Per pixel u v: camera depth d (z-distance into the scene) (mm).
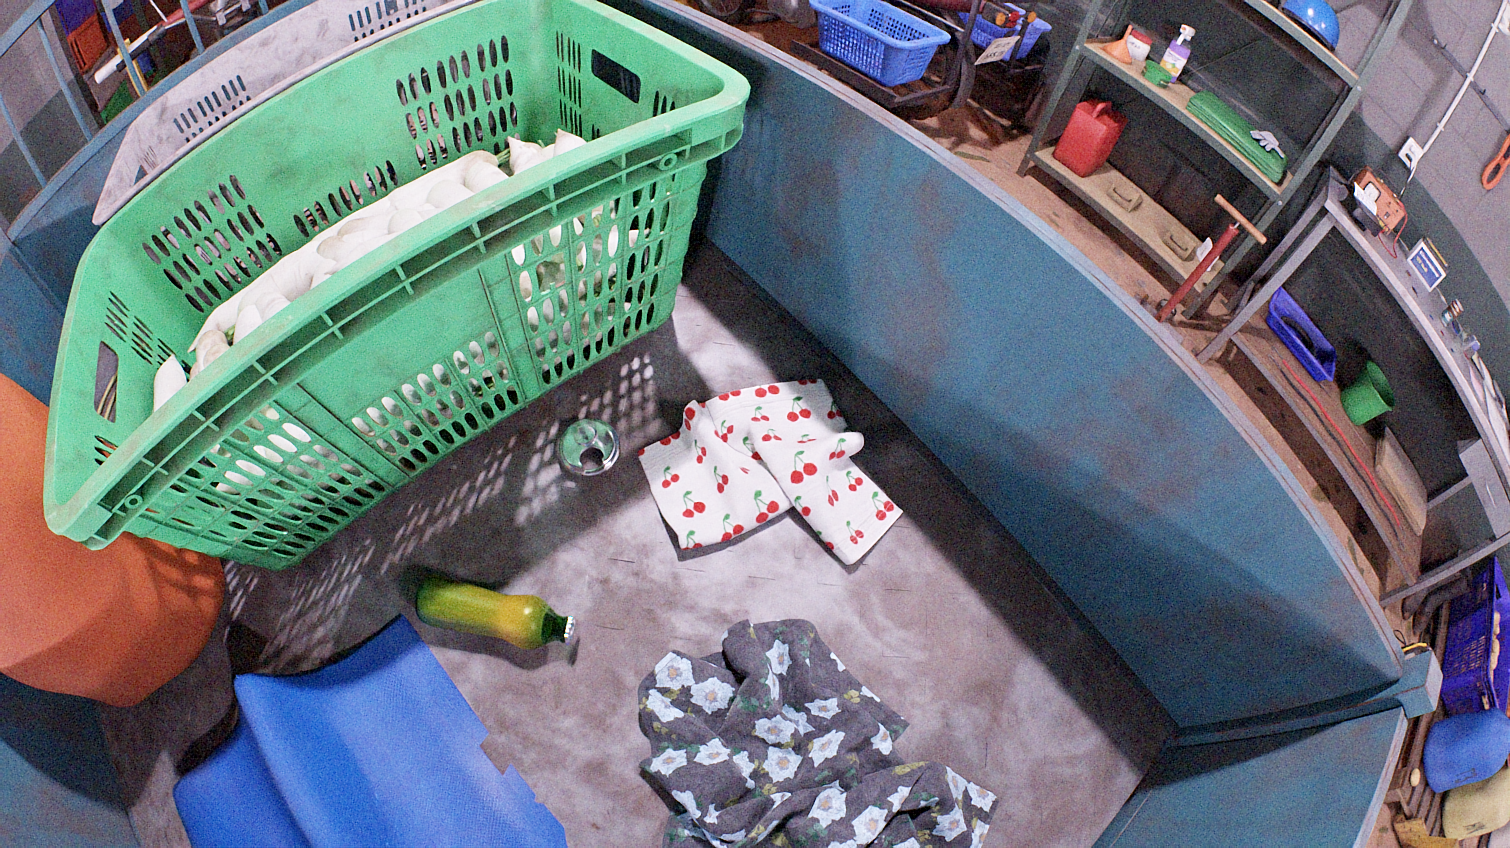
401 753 436
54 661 219
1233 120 1345
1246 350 1553
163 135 548
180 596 383
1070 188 1988
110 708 359
